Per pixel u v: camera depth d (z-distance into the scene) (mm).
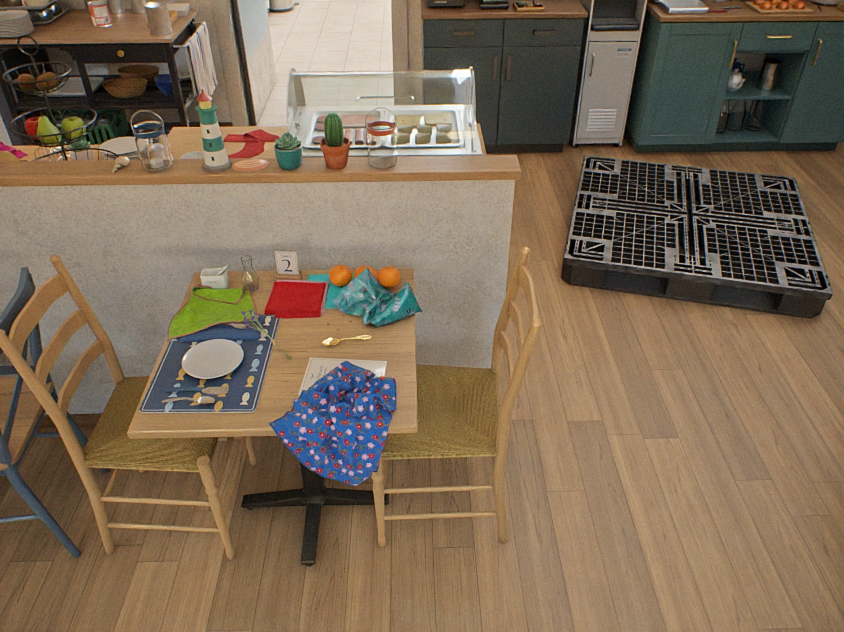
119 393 2233
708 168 4175
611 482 2518
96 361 2547
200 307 2097
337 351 1943
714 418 2768
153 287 2357
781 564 2257
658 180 4053
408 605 2147
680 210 3775
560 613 2126
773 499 2459
